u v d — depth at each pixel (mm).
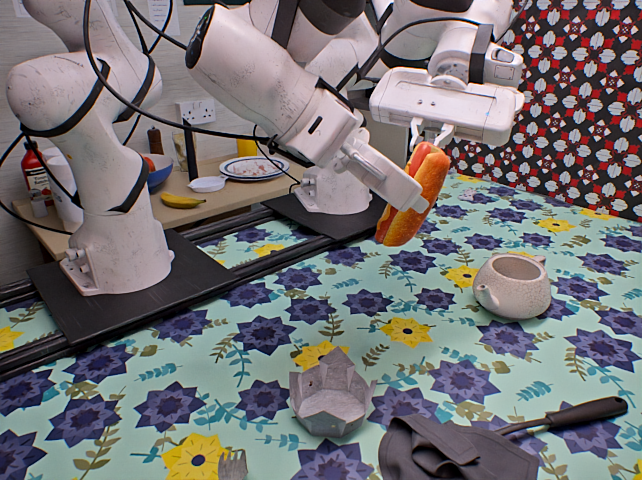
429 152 574
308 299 868
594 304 850
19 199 1544
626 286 905
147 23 535
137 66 750
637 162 1141
